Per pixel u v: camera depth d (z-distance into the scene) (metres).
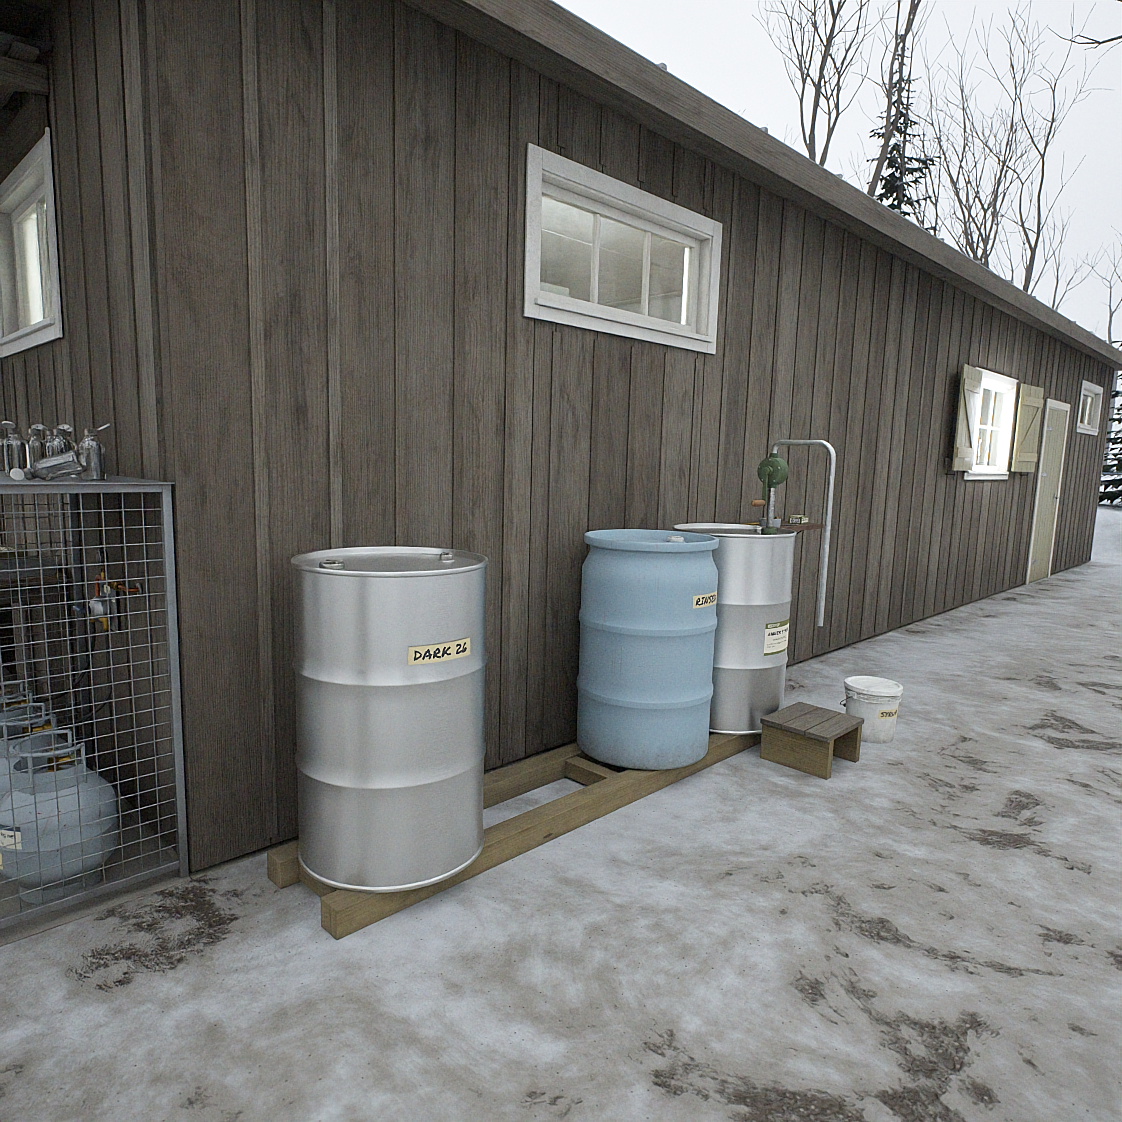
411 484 2.773
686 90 3.054
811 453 4.862
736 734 3.497
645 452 3.696
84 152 2.562
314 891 2.298
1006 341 7.363
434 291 2.744
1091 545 11.267
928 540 6.529
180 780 2.328
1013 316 7.419
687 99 3.067
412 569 2.235
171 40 2.062
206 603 2.307
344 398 2.546
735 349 4.133
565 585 3.410
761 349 4.316
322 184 2.405
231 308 2.256
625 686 3.030
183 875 2.369
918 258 5.432
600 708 3.105
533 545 3.242
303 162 2.355
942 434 6.445
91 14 2.377
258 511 2.379
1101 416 10.729
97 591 2.732
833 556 5.276
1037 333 8.047
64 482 2.031
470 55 2.732
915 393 5.950
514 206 2.945
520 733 3.321
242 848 2.481
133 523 2.518
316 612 2.103
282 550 2.457
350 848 2.159
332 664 2.097
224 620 2.351
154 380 2.269
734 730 3.499
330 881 2.194
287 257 2.355
